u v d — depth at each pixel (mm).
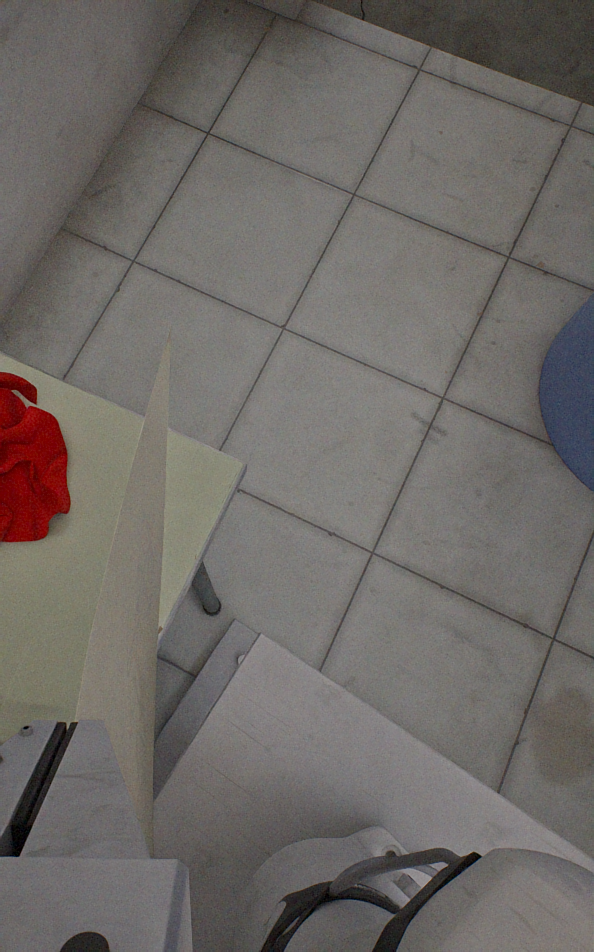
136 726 337
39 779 163
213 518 622
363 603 1351
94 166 1582
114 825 148
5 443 631
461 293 1518
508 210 1568
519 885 323
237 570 1367
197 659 1325
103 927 103
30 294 1518
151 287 1523
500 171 1592
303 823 660
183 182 1588
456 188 1582
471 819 661
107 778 161
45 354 1483
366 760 673
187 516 622
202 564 937
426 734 1292
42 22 1229
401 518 1393
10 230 1393
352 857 601
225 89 1650
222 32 1689
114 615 258
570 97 1639
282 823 660
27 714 581
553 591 1357
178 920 105
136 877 110
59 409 648
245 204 1574
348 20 1696
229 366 1476
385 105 1637
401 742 677
